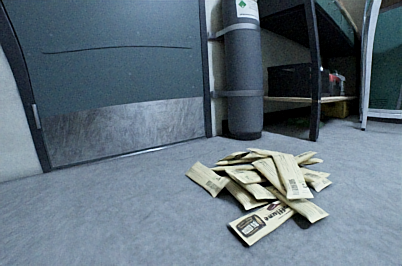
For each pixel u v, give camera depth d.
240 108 0.800
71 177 0.483
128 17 0.586
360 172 0.396
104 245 0.230
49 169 0.505
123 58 0.620
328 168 0.462
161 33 0.684
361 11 1.258
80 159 0.585
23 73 0.410
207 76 0.856
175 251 0.237
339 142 0.685
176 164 0.600
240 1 0.662
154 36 0.671
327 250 0.194
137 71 0.664
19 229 0.244
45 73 0.450
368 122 1.066
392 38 0.899
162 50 0.705
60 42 0.457
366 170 0.399
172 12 0.687
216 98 0.926
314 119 0.714
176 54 0.745
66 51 0.477
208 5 0.789
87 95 0.567
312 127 0.729
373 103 1.074
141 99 0.697
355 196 0.301
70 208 0.318
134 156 0.697
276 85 0.954
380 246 0.186
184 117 0.827
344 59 1.535
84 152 0.592
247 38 0.709
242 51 0.728
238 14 0.684
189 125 0.850
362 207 0.263
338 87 1.159
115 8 0.543
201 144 0.822
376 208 0.252
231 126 0.865
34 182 0.423
